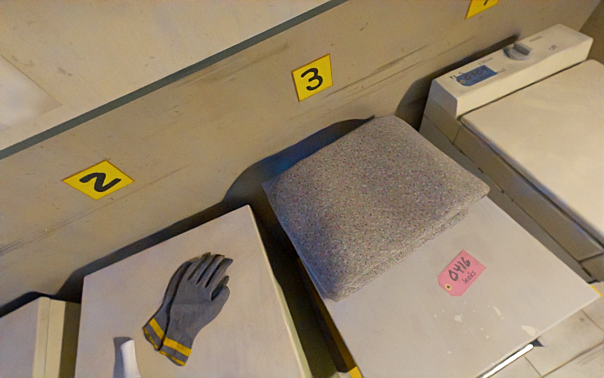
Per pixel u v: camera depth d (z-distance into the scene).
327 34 0.629
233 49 0.562
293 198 0.667
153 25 0.475
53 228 0.708
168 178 0.746
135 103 0.560
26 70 0.450
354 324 0.581
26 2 0.394
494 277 0.576
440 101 0.831
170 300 0.685
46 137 0.537
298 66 0.658
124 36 0.469
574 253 0.632
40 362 0.686
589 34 1.064
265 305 0.639
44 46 0.437
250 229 0.750
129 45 0.482
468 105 0.784
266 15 0.541
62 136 0.548
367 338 0.563
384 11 0.649
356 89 0.801
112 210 0.746
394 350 0.544
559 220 0.630
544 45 0.799
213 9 0.495
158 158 0.683
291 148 0.873
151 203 0.789
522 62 0.782
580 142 0.670
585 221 0.582
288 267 1.083
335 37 0.643
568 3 0.929
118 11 0.442
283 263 0.991
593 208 0.589
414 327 0.558
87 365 0.650
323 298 0.619
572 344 1.111
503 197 0.759
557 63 0.790
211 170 0.793
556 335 1.134
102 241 0.820
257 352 0.592
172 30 0.492
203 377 0.589
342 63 0.708
